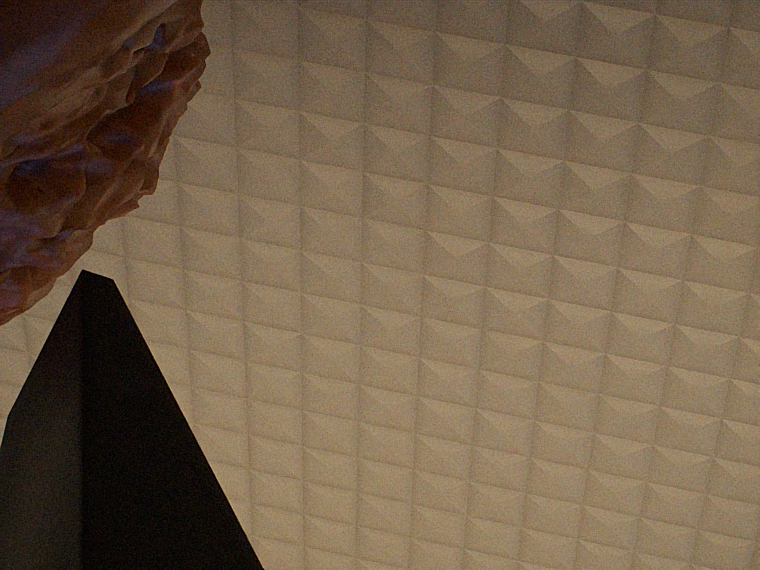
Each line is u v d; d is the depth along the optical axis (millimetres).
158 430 89
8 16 99
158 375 92
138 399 90
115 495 83
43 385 97
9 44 99
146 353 93
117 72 106
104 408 88
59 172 109
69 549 82
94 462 85
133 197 120
